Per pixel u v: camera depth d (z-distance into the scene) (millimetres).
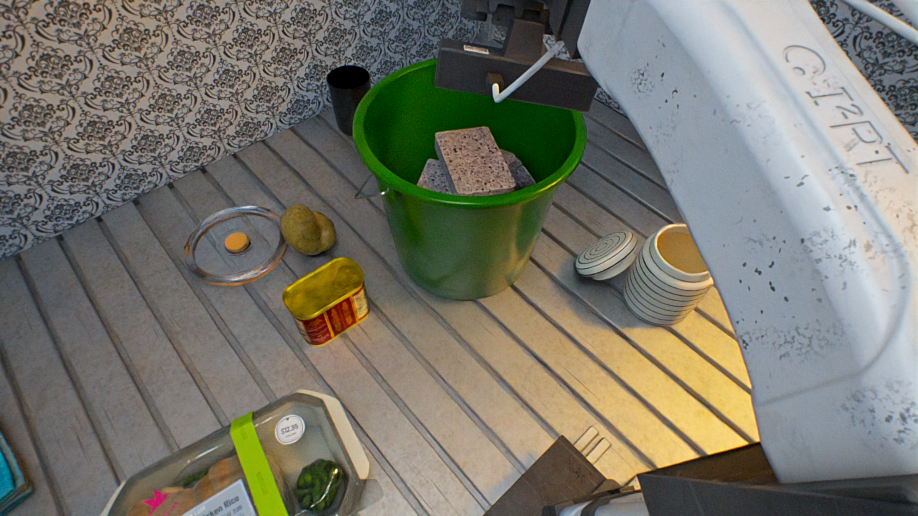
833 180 127
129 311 681
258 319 678
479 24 1102
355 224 786
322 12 828
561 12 217
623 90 194
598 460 578
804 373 128
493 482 560
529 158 707
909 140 135
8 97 614
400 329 675
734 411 618
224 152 865
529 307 702
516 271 687
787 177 131
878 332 110
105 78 672
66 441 575
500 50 375
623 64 189
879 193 123
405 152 706
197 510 476
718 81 148
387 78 619
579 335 677
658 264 620
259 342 658
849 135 132
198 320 675
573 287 724
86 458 564
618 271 682
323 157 888
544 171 682
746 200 144
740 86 143
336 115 875
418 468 567
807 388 126
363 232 777
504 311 697
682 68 161
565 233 787
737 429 610
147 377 624
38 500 537
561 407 615
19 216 705
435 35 1033
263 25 774
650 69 176
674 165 175
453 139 600
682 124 167
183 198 820
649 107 182
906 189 125
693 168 165
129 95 706
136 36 667
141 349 647
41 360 634
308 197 819
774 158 134
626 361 655
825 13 649
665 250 700
